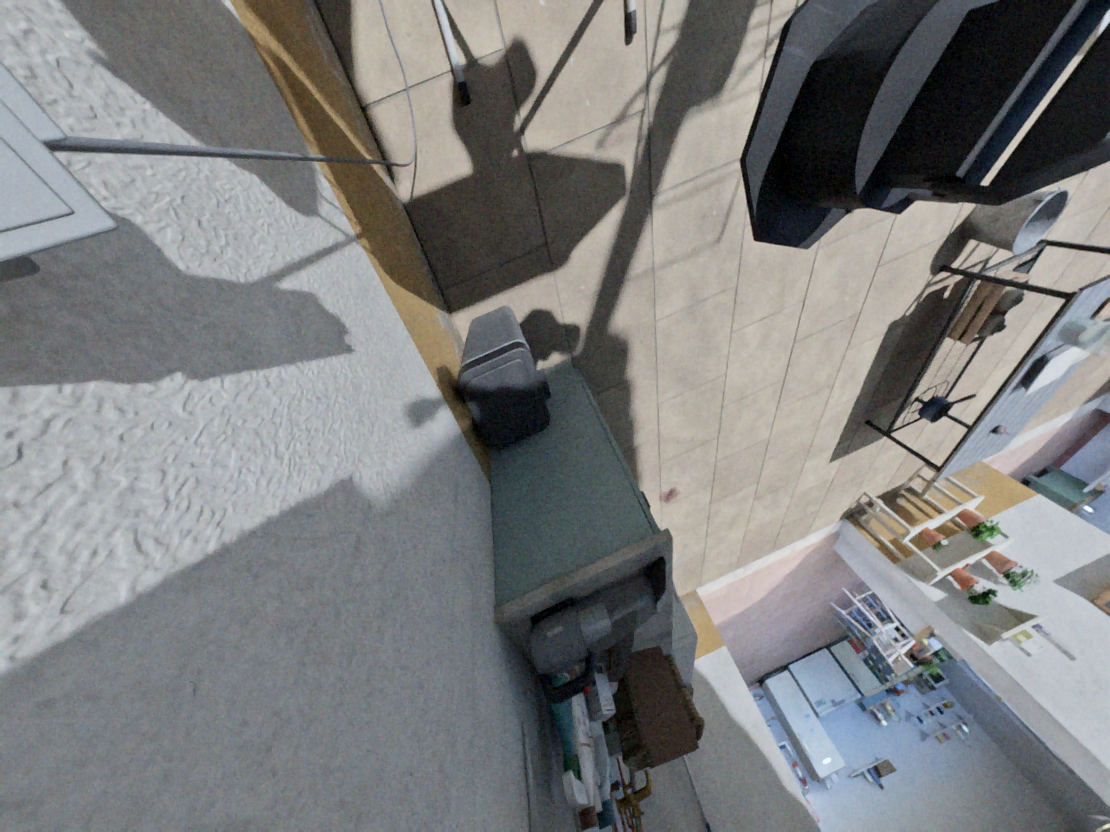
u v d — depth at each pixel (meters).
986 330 1.632
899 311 1.781
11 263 0.136
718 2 0.888
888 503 3.223
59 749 0.135
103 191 0.210
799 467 2.431
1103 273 2.120
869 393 2.144
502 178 0.972
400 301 0.689
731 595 3.595
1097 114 0.170
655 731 0.887
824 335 1.723
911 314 1.824
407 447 0.524
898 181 0.253
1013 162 0.194
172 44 0.299
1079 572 2.493
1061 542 2.643
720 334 1.528
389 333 0.585
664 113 0.993
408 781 0.318
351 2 0.723
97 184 0.208
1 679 0.127
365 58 0.773
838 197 0.280
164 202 0.248
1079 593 2.417
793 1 0.931
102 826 0.140
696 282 1.342
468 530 0.688
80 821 0.135
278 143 0.418
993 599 2.530
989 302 1.576
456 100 0.854
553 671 0.641
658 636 1.021
